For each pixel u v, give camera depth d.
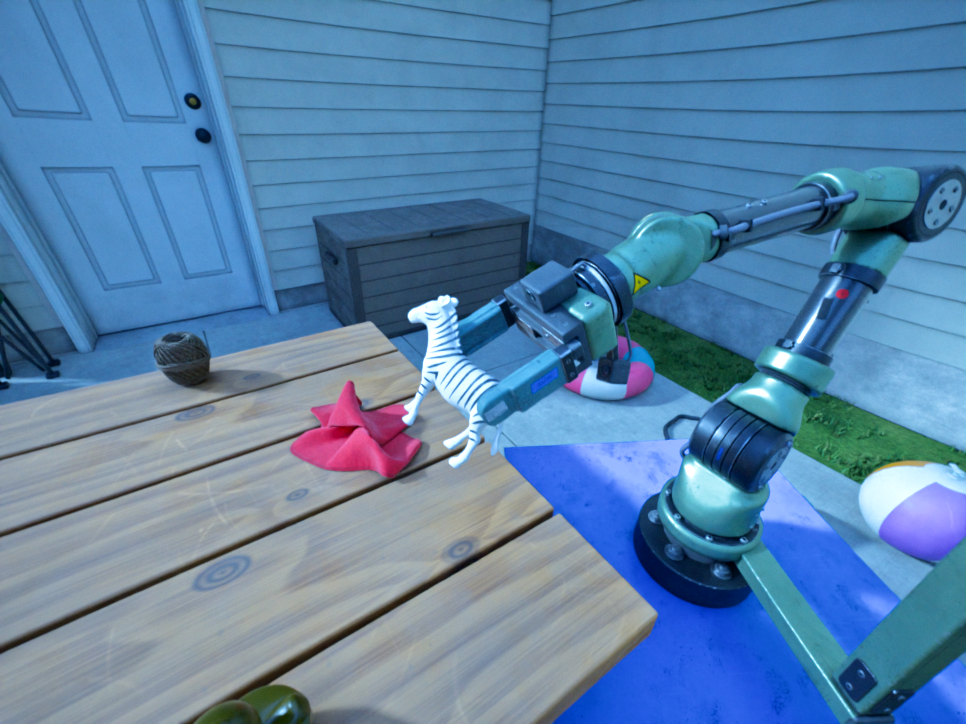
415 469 0.558
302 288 2.681
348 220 2.319
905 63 1.586
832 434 1.807
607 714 0.485
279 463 0.554
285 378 0.718
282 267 2.543
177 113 2.113
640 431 1.786
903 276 1.728
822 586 0.621
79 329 2.142
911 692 0.391
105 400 0.656
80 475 0.530
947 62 1.513
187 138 2.163
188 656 0.365
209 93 2.036
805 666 0.468
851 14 1.665
